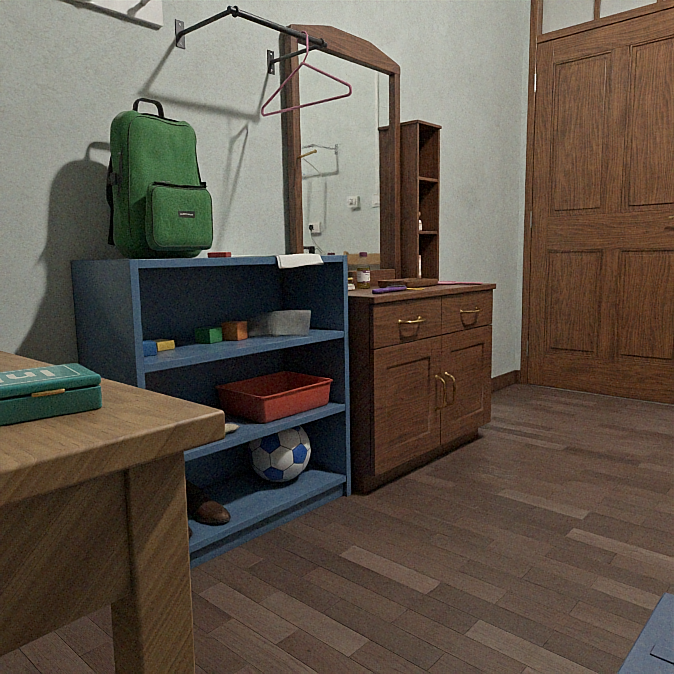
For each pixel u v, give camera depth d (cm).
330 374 207.4
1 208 148.8
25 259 153.8
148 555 46.9
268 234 215.3
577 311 350.5
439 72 290.2
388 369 207.8
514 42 345.9
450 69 297.4
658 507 196.7
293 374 215.7
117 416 47.0
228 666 124.4
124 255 158.7
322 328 207.5
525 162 361.4
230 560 167.0
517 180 363.1
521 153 362.5
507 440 267.5
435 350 228.7
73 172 161.3
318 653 127.8
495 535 178.9
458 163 310.1
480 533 180.3
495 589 150.6
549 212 355.0
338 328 202.3
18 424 45.4
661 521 186.7
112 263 145.5
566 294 353.7
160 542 47.7
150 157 155.6
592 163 335.7
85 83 162.0
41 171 155.2
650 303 323.6
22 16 149.3
